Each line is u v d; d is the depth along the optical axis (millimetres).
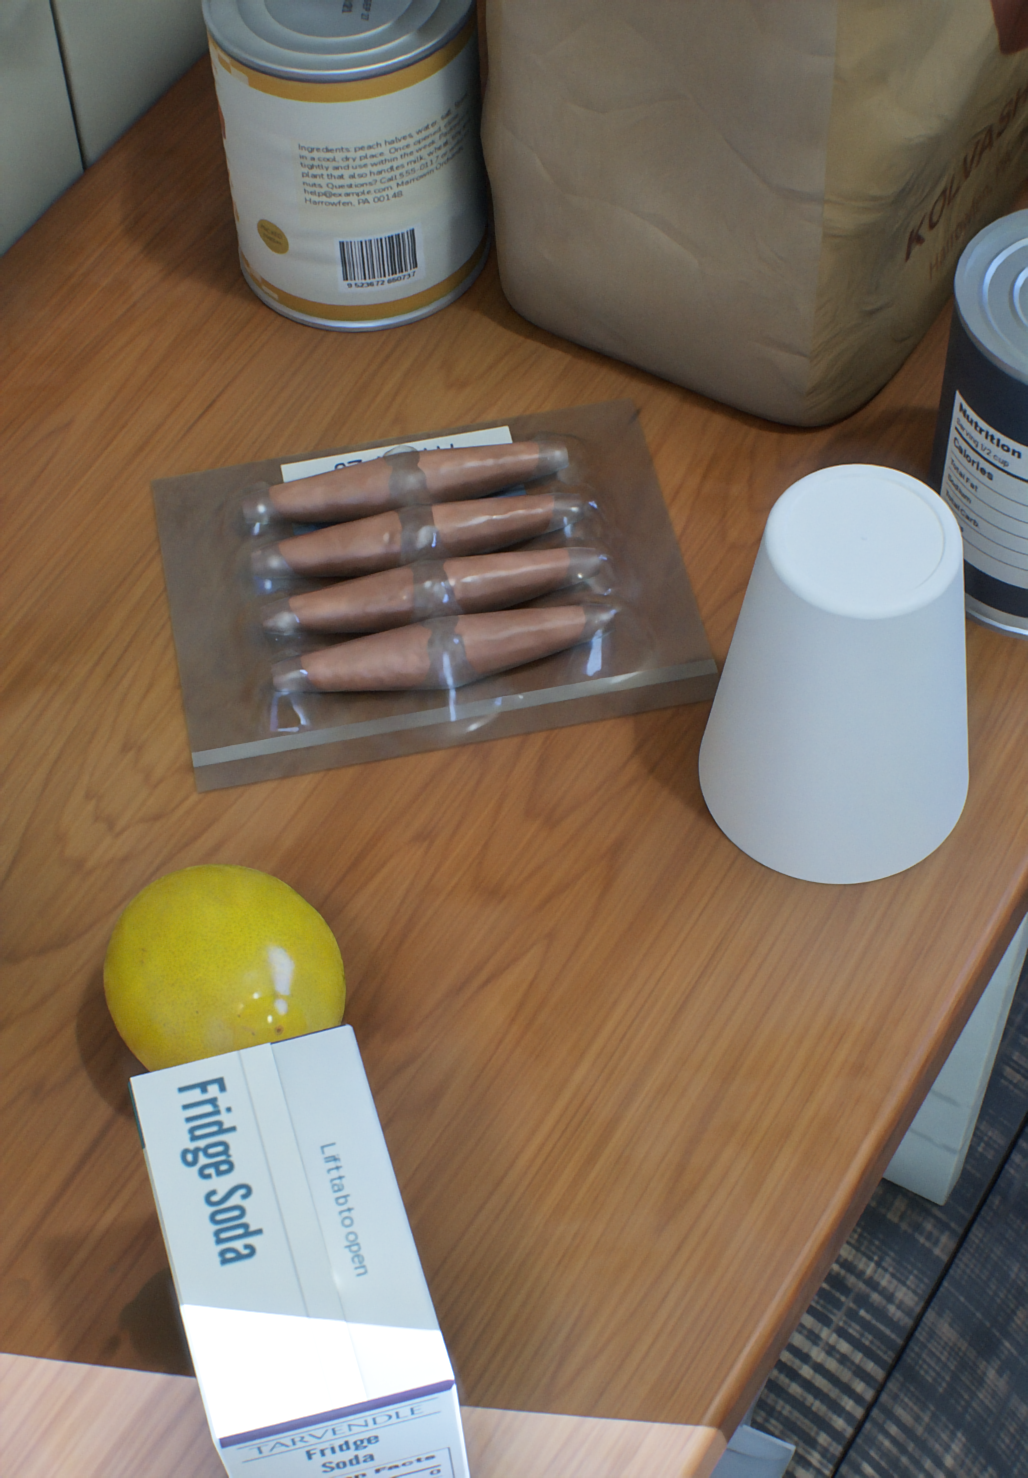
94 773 739
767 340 771
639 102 732
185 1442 620
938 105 714
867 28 664
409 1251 523
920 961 694
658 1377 627
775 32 677
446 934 704
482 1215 655
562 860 717
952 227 793
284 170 783
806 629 640
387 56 751
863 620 630
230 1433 500
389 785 733
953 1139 1087
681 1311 637
